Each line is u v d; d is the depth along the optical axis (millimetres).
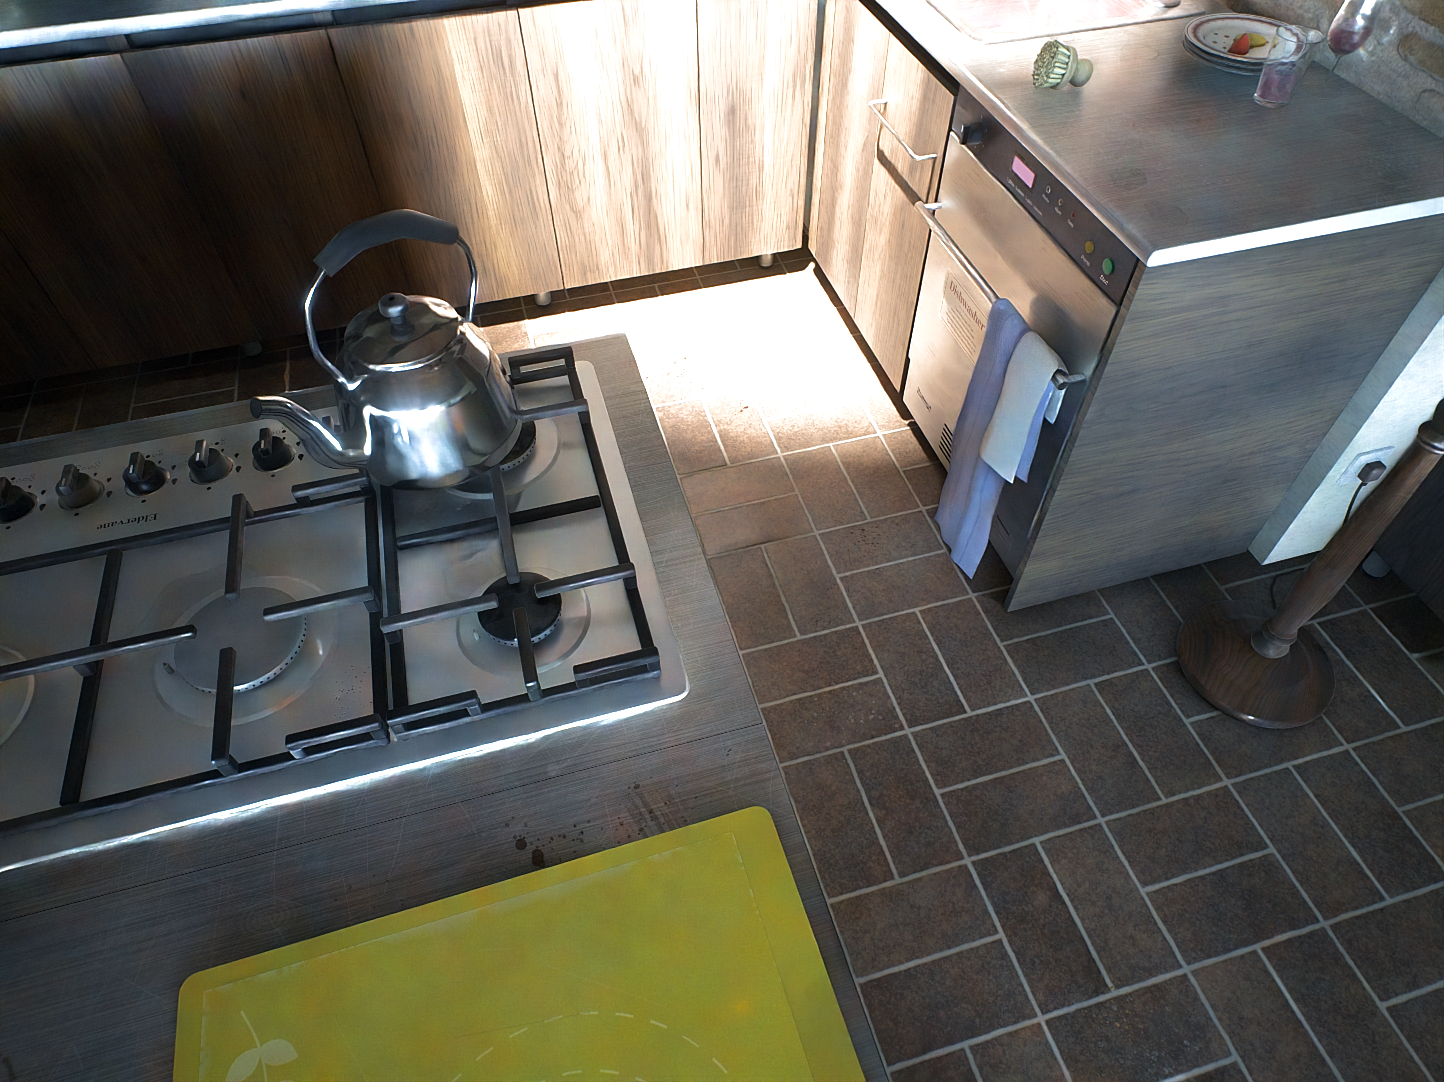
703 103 2281
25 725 771
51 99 1896
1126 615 1954
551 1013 625
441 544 894
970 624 1943
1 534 909
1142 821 1662
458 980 639
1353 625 1931
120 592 861
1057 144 1443
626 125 2269
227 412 1030
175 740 761
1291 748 1751
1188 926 1543
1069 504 1708
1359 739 1762
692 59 2193
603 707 776
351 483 900
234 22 1929
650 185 2406
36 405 2427
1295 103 1522
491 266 2455
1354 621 1937
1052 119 1496
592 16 2061
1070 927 1545
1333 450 1785
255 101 2003
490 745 756
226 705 734
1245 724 1785
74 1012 634
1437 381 1665
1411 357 1587
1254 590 1992
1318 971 1496
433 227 793
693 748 757
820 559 2061
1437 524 1779
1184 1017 1455
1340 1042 1429
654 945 653
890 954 1520
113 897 684
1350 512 1963
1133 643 1908
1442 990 1476
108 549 878
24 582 870
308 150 2108
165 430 1012
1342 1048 1424
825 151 2389
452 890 685
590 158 2306
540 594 807
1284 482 1868
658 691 786
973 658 1889
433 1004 630
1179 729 1780
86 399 2440
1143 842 1637
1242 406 1624
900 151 1968
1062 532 1775
